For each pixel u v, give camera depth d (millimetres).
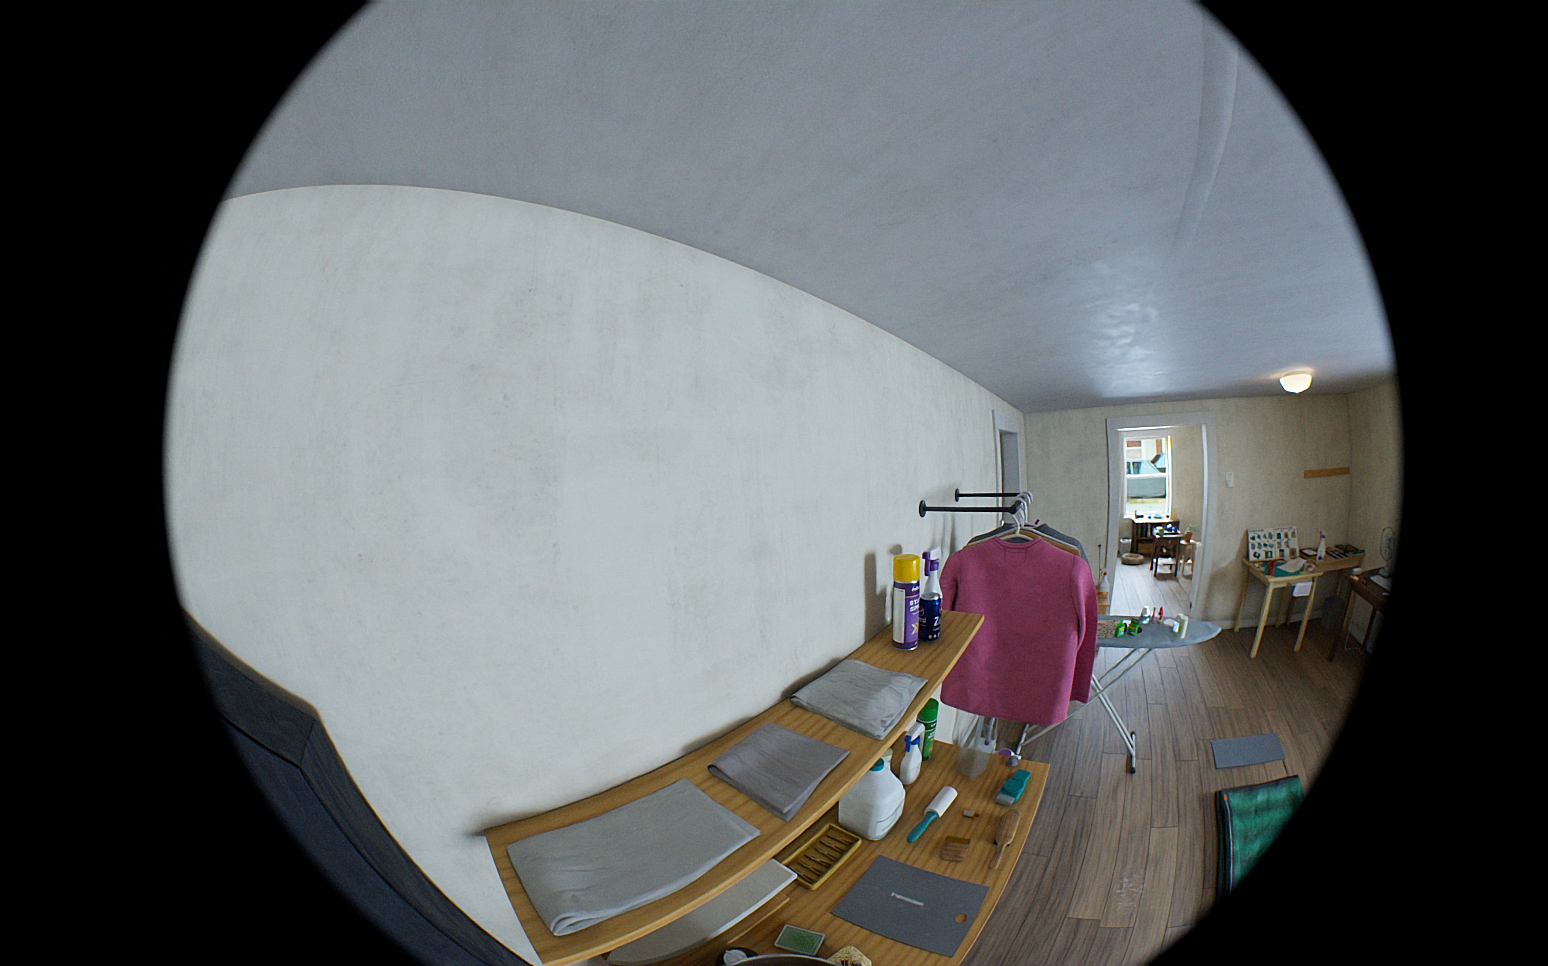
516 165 278
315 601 160
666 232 501
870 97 260
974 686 1052
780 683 663
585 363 432
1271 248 197
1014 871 768
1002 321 917
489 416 342
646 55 187
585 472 431
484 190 295
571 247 407
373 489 235
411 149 171
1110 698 1727
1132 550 4494
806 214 487
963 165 350
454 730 255
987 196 406
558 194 356
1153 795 756
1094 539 2857
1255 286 334
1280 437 1333
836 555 808
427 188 240
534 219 362
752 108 277
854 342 906
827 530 787
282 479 142
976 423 1763
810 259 628
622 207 419
